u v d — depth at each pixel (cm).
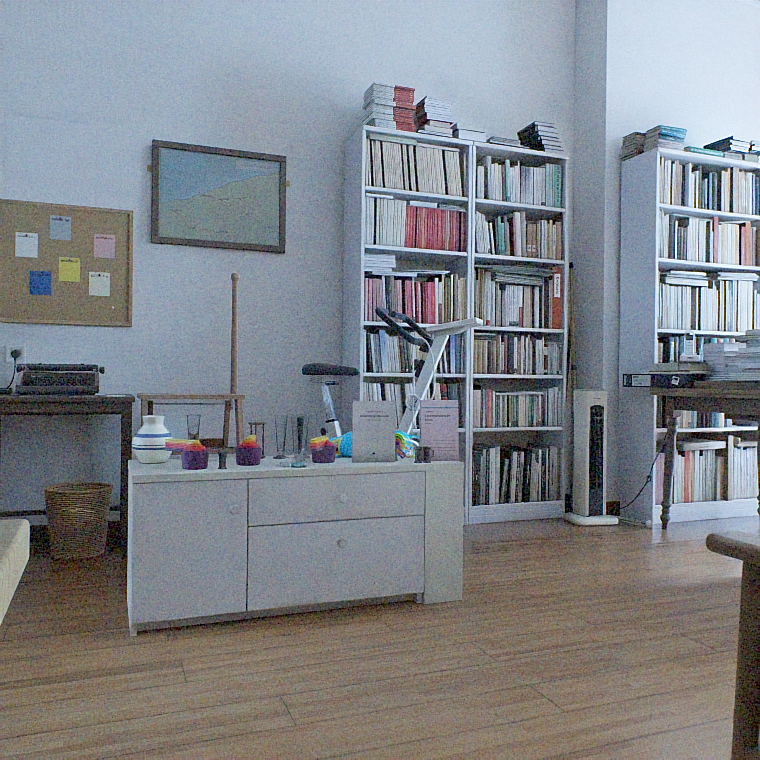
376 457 244.4
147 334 342.8
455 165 370.8
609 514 404.6
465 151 375.9
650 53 415.2
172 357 347.1
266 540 222.1
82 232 331.0
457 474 246.4
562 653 200.3
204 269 352.5
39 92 325.1
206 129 352.4
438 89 398.6
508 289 382.4
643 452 386.0
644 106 413.9
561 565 294.1
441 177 367.8
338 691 174.6
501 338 384.5
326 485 229.2
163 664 189.5
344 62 378.4
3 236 319.1
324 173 374.7
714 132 433.4
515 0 416.5
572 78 431.3
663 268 404.0
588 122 418.6
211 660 192.5
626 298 399.9
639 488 388.6
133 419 340.7
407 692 174.5
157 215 342.1
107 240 334.8
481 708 166.5
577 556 309.3
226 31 355.7
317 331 373.8
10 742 148.8
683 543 336.2
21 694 170.9
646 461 383.8
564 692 175.5
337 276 377.6
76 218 330.0
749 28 483.6
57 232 326.9
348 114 379.4
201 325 352.1
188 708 164.8
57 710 163.1
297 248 369.6
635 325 392.8
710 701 171.5
